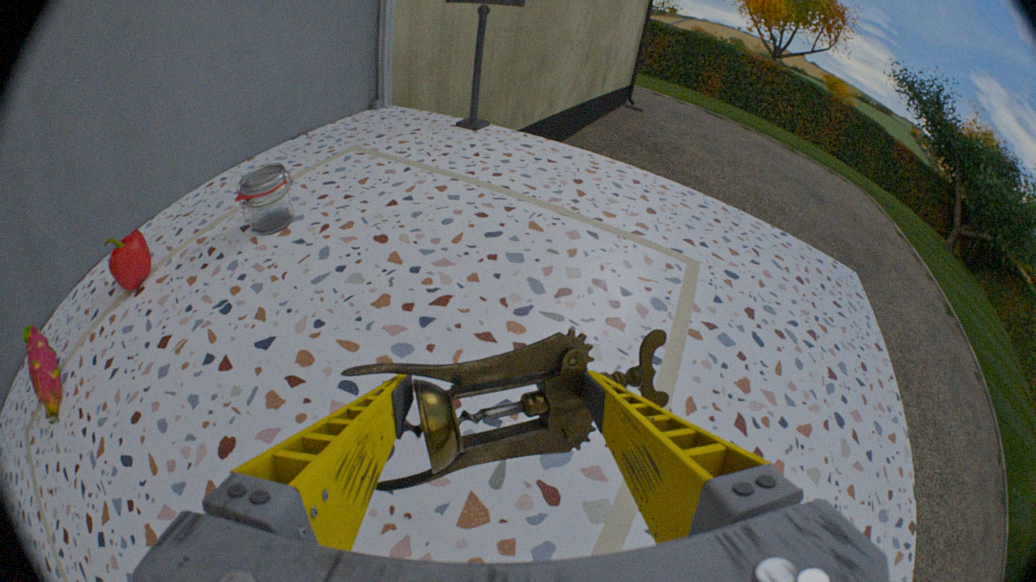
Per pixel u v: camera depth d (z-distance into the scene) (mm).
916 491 802
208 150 487
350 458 80
